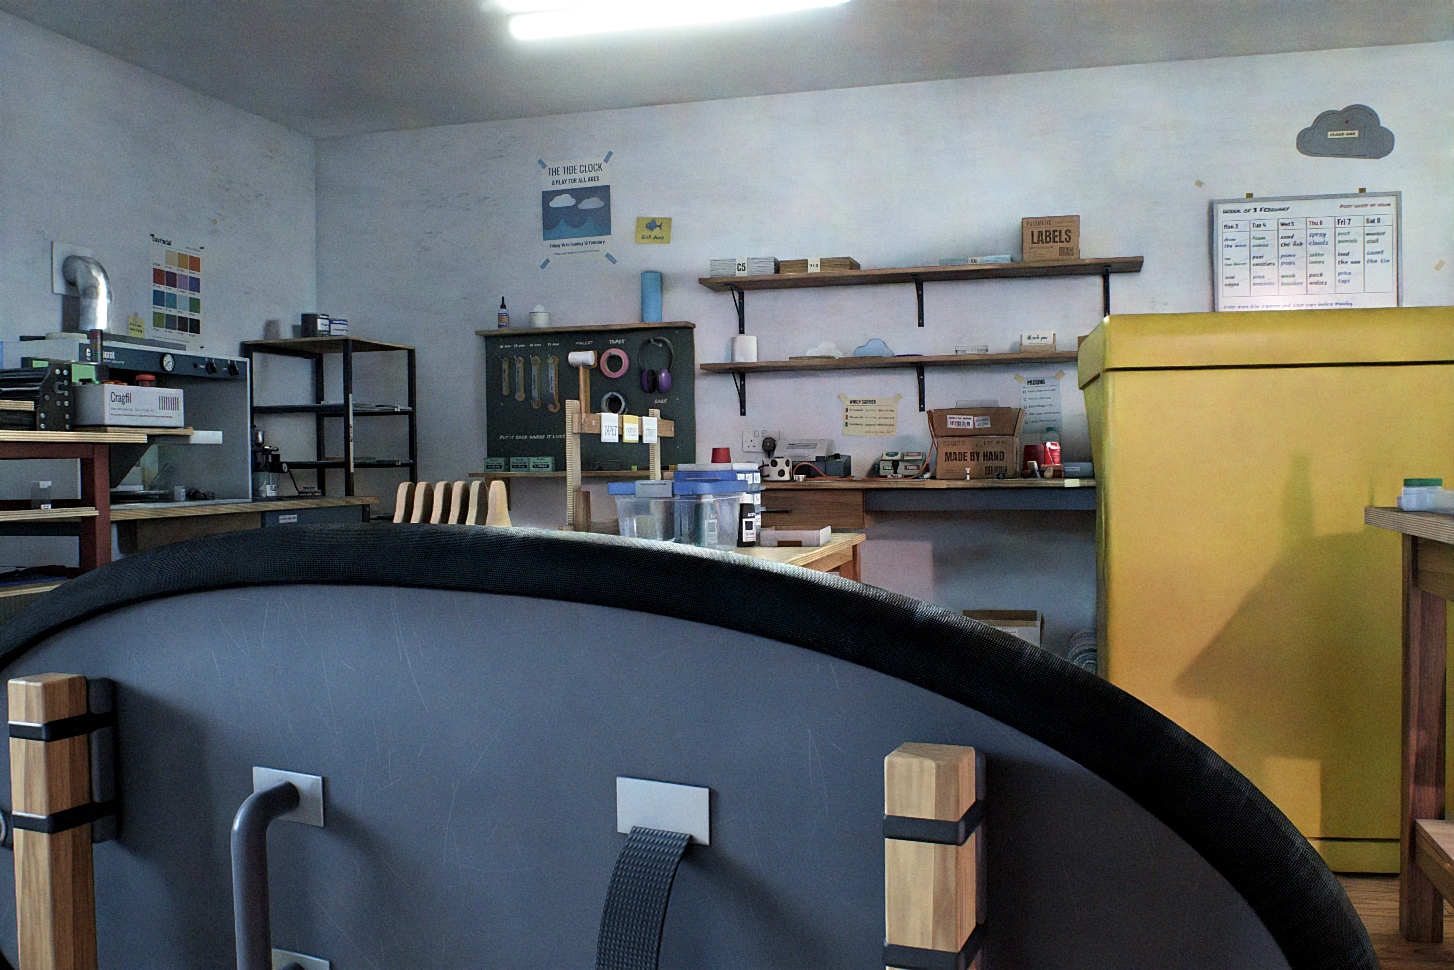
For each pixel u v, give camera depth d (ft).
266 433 16.783
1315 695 9.379
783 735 2.711
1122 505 9.631
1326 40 14.080
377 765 3.141
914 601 2.672
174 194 15.039
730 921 2.792
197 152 15.444
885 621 2.609
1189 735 2.479
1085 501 13.214
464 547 2.997
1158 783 2.393
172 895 3.456
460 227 17.314
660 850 2.782
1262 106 14.611
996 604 15.519
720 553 2.832
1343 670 9.344
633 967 2.671
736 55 14.538
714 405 16.413
